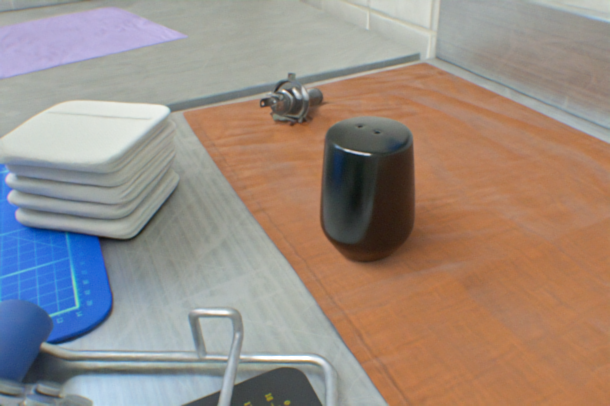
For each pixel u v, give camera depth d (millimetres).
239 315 233
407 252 320
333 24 786
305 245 330
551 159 411
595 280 293
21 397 211
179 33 776
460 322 270
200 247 335
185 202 381
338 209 284
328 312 279
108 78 620
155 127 353
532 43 498
